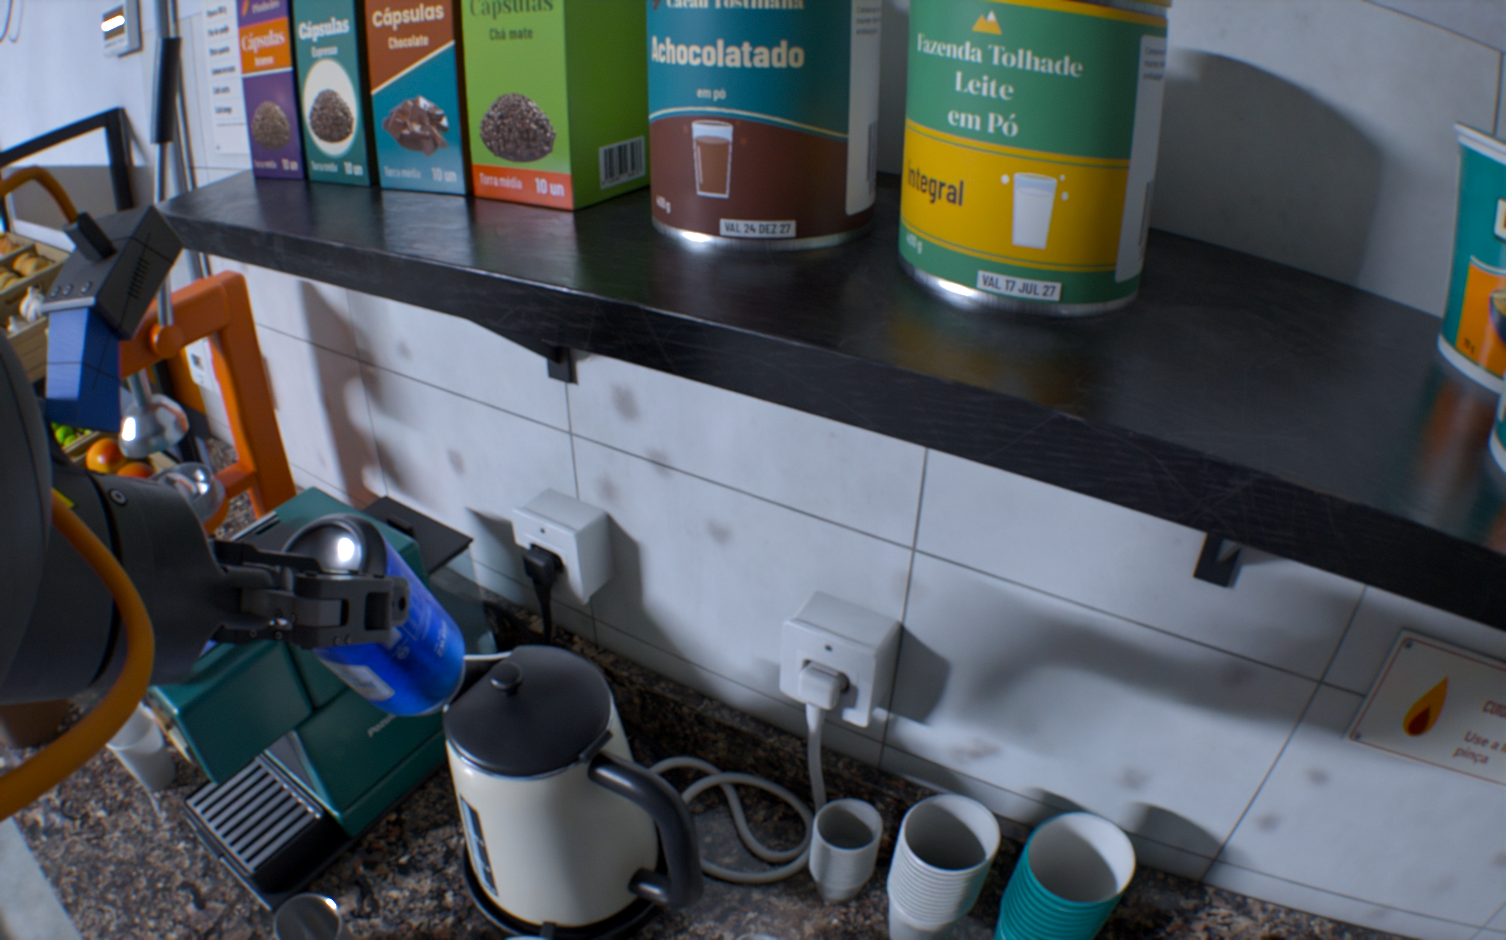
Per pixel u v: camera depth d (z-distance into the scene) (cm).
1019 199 28.4
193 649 25.6
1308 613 45.3
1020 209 28.6
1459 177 26.3
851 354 27.3
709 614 74.5
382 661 39.0
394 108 45.0
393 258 37.3
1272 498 21.5
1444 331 29.3
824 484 61.7
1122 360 27.2
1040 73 26.0
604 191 42.7
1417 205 32.5
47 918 130.0
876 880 69.2
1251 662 48.9
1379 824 46.9
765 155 33.6
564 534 72.7
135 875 62.6
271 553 30.6
